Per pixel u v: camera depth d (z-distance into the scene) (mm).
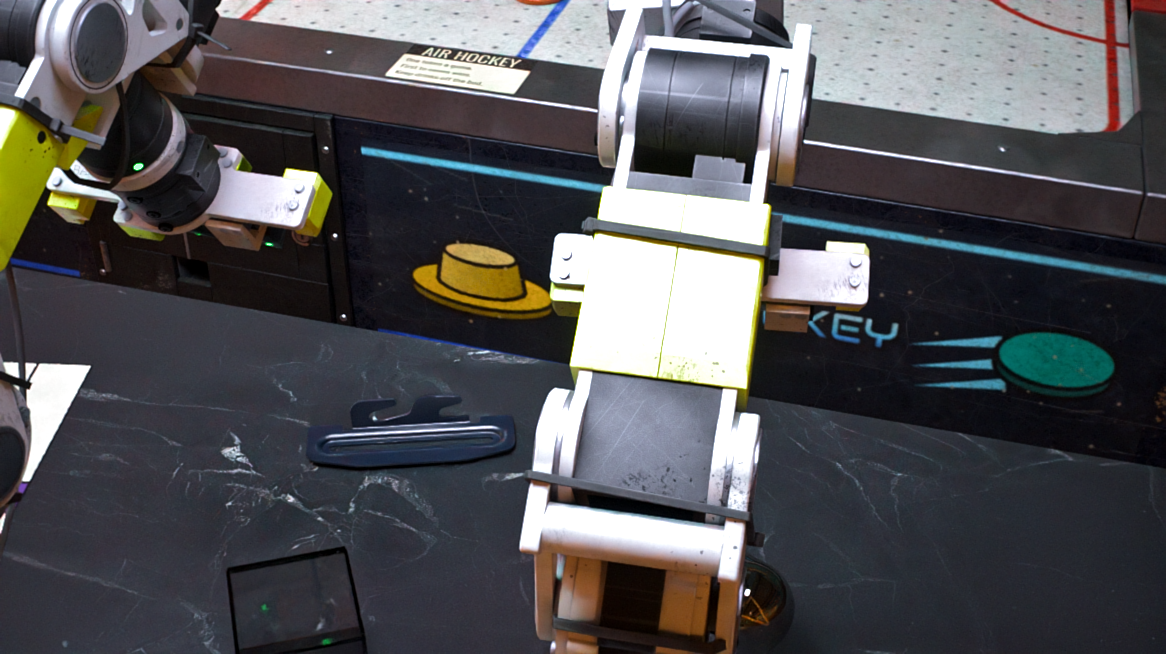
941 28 1605
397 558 987
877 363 1456
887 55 1544
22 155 610
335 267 1586
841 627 940
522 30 1585
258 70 1470
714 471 496
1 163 598
